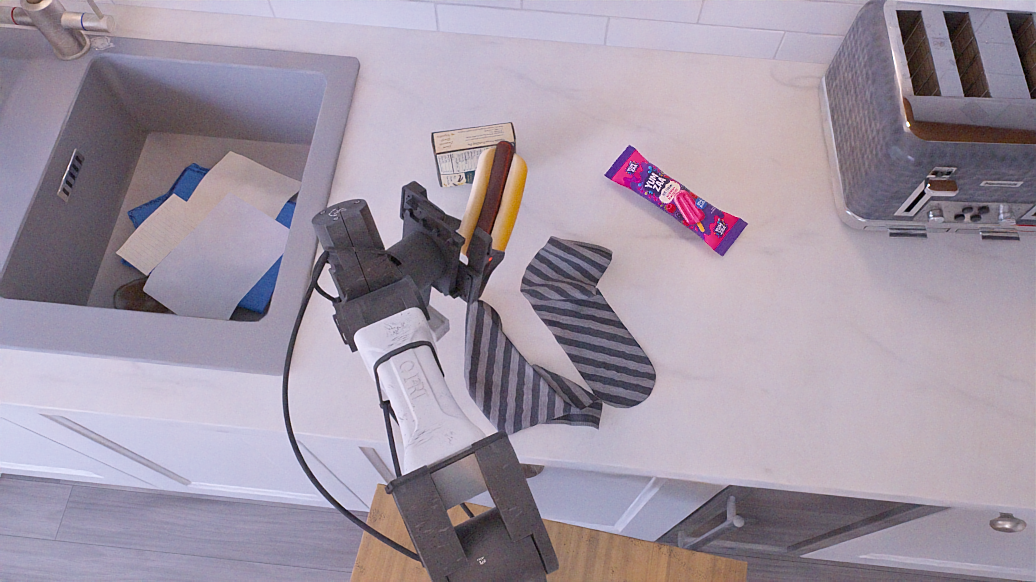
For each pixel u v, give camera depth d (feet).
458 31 3.955
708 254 3.463
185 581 5.691
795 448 3.108
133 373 3.216
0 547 5.779
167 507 5.906
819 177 3.633
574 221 3.527
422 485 1.786
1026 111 3.033
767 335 3.306
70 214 3.796
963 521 3.683
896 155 3.030
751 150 3.692
